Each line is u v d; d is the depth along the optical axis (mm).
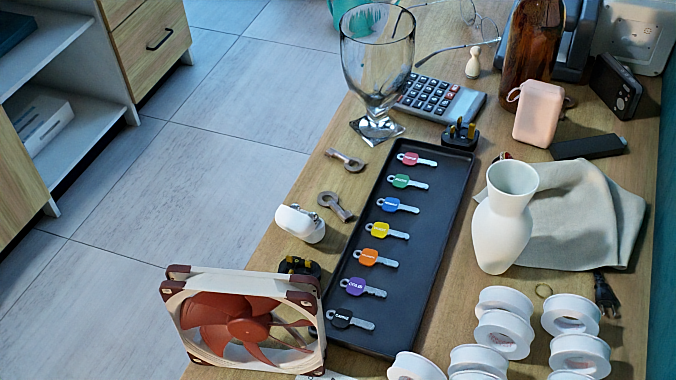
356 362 645
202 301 565
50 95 2323
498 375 587
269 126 2307
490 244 656
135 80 2221
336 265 713
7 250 1932
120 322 1761
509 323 607
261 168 2159
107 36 2056
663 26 884
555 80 949
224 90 2464
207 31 2756
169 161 2200
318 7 2857
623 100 864
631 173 812
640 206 753
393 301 690
